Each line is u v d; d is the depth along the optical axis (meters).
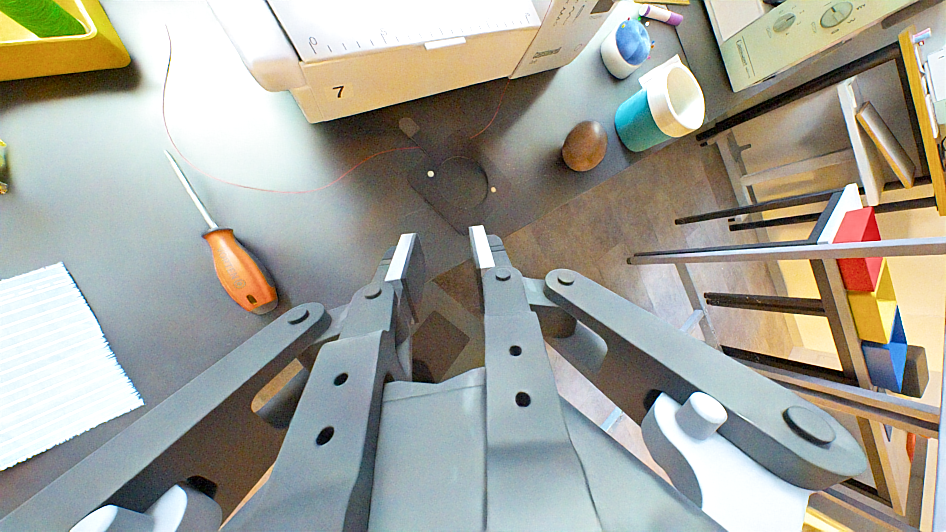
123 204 0.174
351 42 0.165
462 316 0.719
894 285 1.724
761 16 0.505
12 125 0.155
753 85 0.612
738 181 1.949
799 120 1.732
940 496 0.302
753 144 1.980
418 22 0.186
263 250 0.205
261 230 0.205
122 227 0.173
